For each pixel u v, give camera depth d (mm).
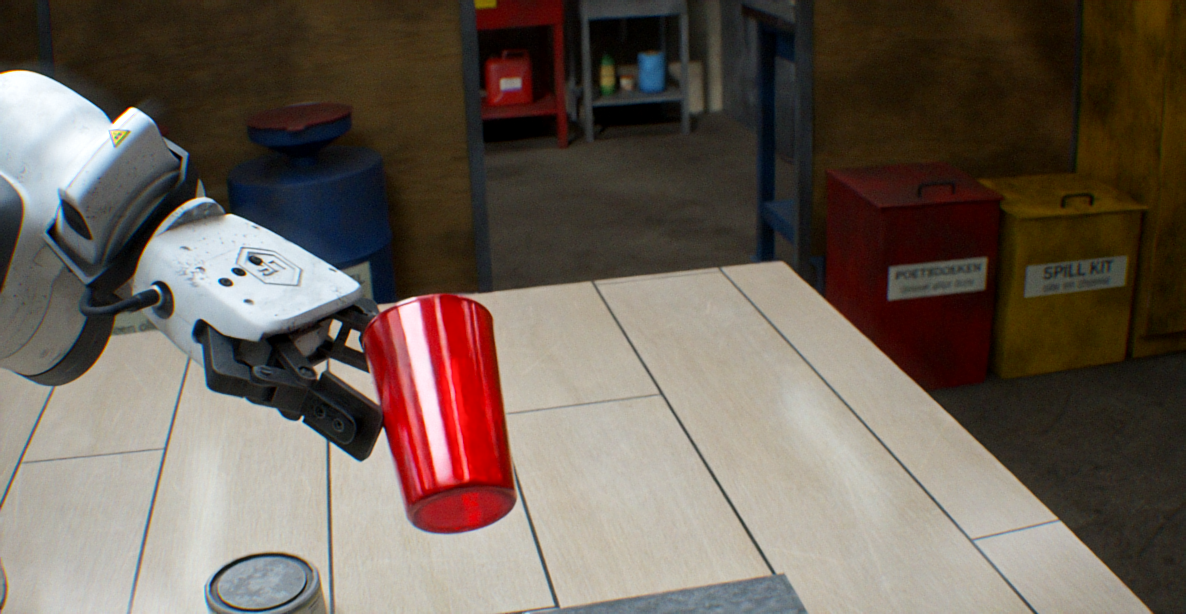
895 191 2973
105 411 1465
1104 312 3130
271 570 1032
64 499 1245
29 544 1149
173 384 1542
